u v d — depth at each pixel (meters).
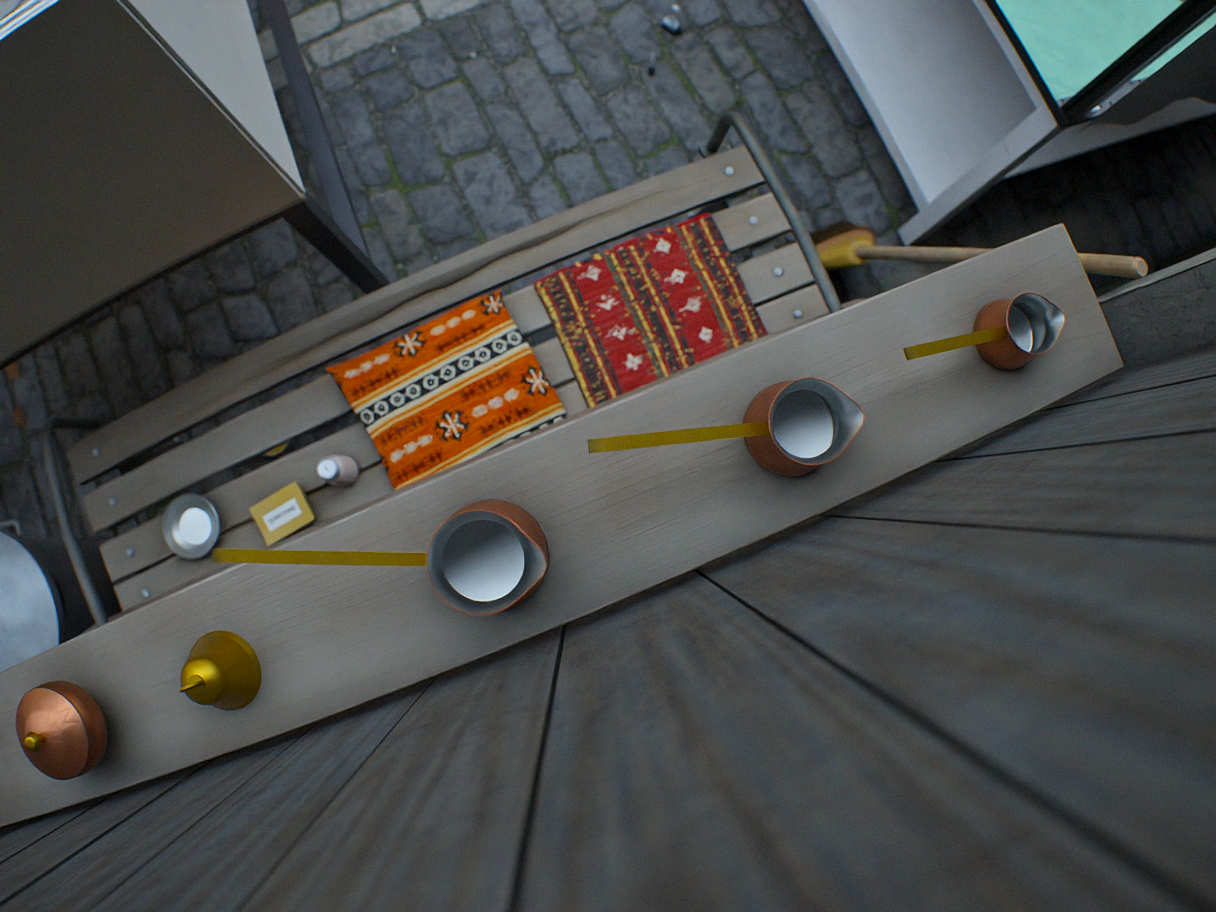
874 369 0.729
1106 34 1.165
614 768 0.320
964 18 1.805
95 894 0.382
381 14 2.048
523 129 2.034
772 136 2.033
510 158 2.033
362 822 0.373
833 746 0.250
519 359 1.537
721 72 2.040
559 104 2.038
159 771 0.719
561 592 0.724
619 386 1.565
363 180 2.032
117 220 1.025
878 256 1.513
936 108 1.797
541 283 1.571
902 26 1.803
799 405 0.727
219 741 0.720
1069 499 0.409
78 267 1.089
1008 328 0.668
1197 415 0.427
